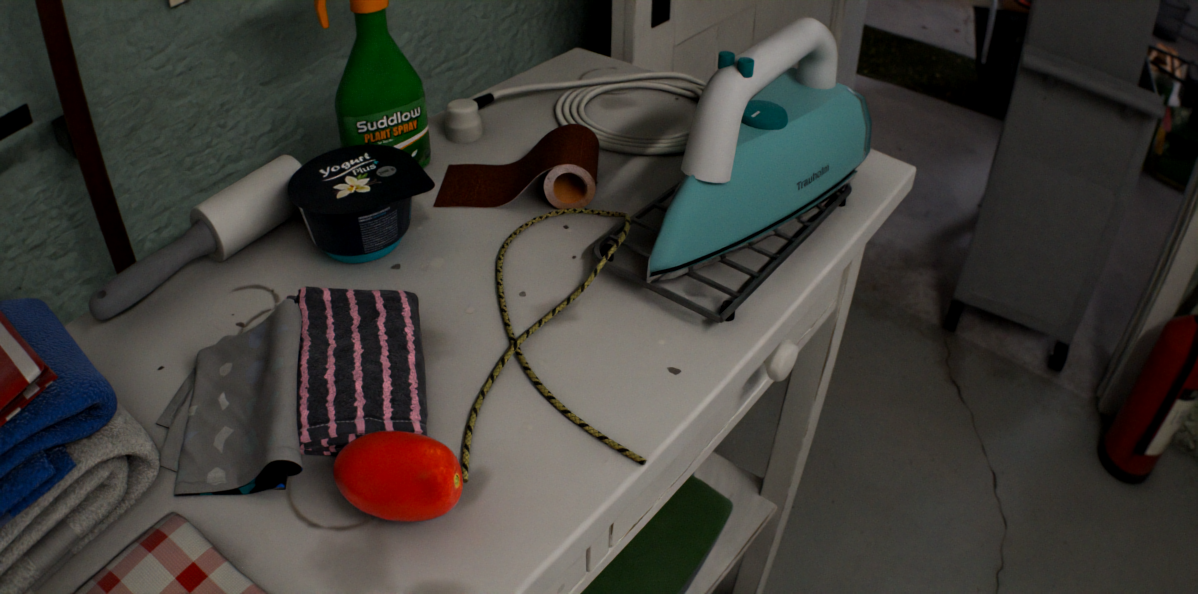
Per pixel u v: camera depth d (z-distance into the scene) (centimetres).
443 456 44.0
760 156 61.3
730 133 57.1
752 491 111.0
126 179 68.0
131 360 55.2
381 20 65.3
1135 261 216.9
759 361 58.8
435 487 43.0
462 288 62.0
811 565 141.9
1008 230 171.1
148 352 56.0
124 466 44.8
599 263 61.6
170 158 71.3
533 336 58.0
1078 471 155.5
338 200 60.4
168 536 40.5
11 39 52.7
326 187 61.8
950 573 138.6
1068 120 149.2
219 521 44.8
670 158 77.2
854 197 72.7
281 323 51.1
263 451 45.8
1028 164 160.0
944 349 186.5
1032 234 168.0
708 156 57.7
